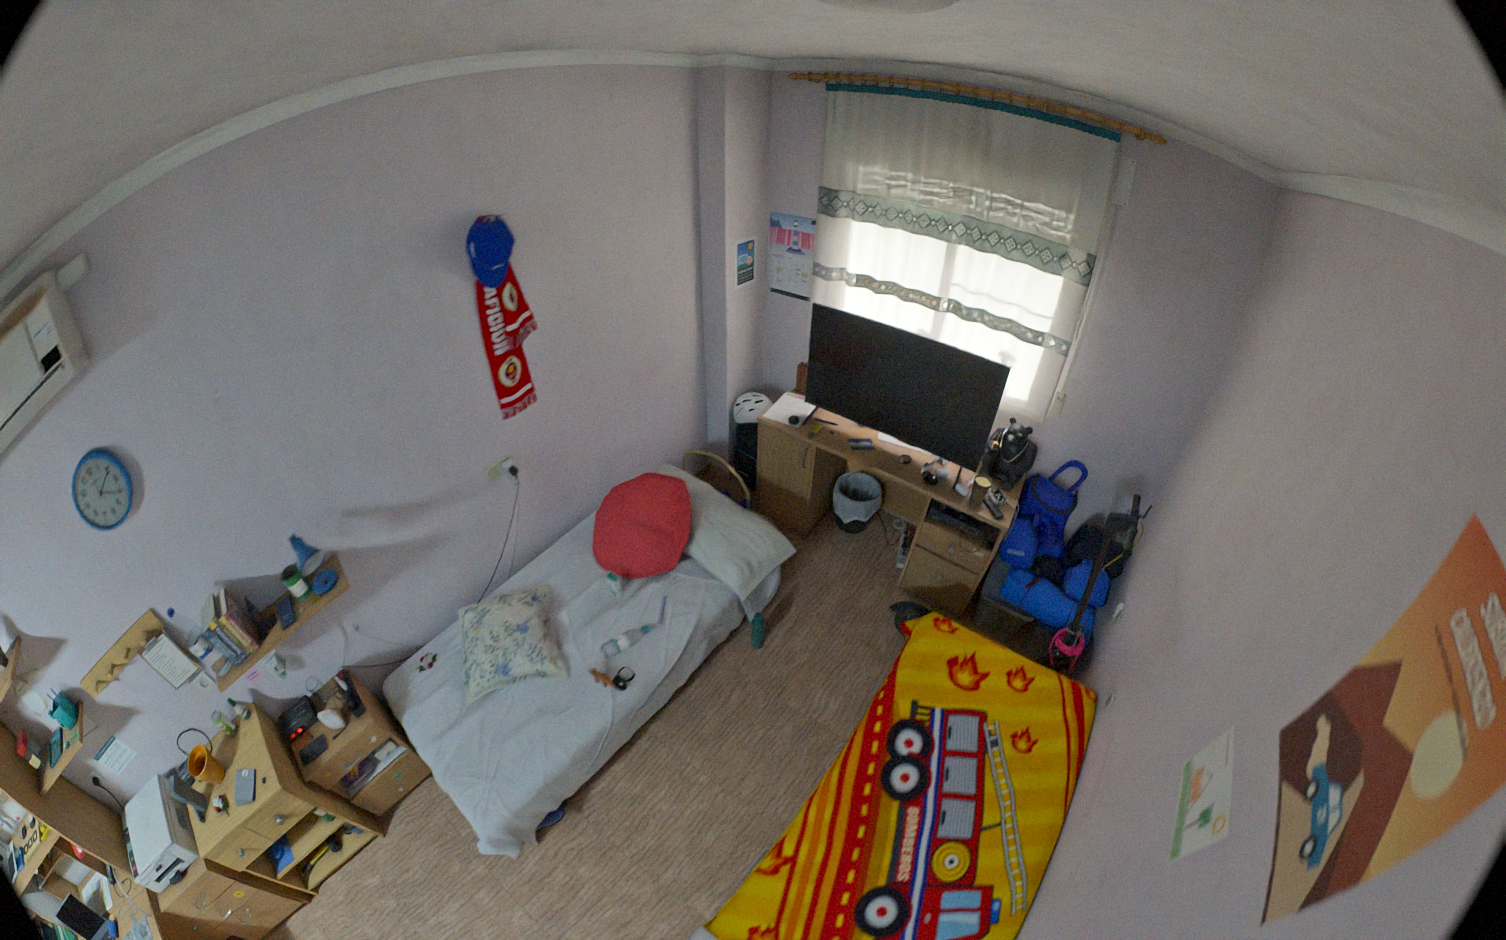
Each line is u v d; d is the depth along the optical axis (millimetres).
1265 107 442
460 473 1802
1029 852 1112
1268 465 908
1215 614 972
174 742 755
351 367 1259
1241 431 1148
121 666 571
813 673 2257
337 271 1092
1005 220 1755
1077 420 2042
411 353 1438
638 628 1951
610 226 1934
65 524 390
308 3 288
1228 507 1116
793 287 2686
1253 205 1020
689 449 3127
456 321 1542
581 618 1972
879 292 2293
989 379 1917
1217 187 1101
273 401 1048
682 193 2177
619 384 2392
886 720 1547
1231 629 850
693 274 2500
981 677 1674
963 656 1743
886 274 2238
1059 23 613
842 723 2048
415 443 1578
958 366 1980
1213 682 827
